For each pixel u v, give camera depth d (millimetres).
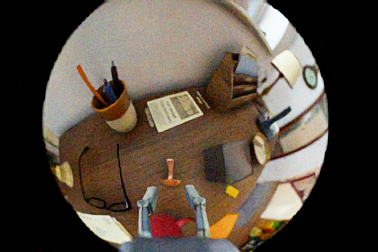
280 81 464
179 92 275
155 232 51
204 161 193
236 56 186
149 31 99
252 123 305
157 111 223
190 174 172
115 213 75
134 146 170
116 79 105
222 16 93
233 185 175
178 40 144
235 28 129
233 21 105
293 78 146
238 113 305
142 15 60
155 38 120
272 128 300
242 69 211
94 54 68
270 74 543
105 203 73
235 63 182
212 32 142
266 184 934
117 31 63
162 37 124
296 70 109
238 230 441
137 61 149
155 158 171
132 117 159
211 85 271
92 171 104
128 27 70
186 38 145
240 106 331
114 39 74
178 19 94
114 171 130
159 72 208
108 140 155
